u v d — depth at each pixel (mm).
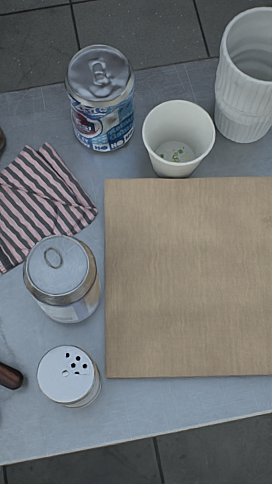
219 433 1200
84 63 608
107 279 649
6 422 611
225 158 697
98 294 607
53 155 682
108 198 662
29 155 673
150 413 614
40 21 1483
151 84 726
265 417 1209
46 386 526
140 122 711
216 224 663
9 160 696
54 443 605
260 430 1202
